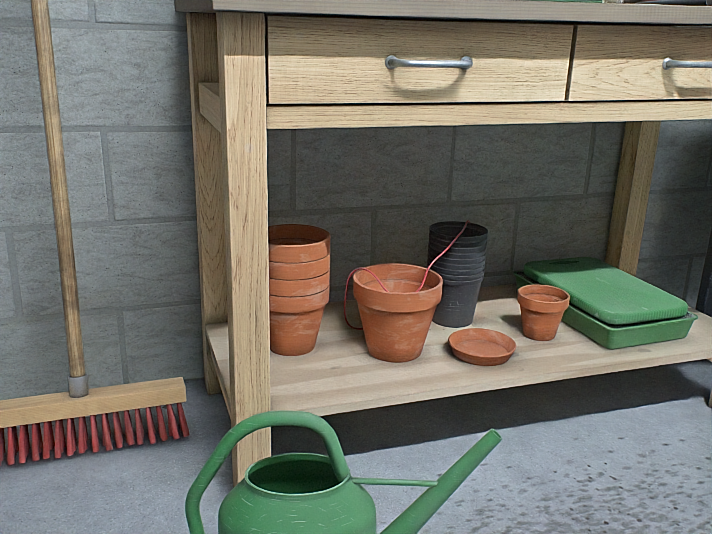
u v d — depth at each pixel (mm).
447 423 1546
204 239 1515
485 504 1289
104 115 1452
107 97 1443
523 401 1646
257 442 1227
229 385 1316
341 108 1095
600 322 1508
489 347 1491
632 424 1566
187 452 1417
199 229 1521
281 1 964
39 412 1350
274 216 1638
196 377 1700
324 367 1394
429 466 1394
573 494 1325
